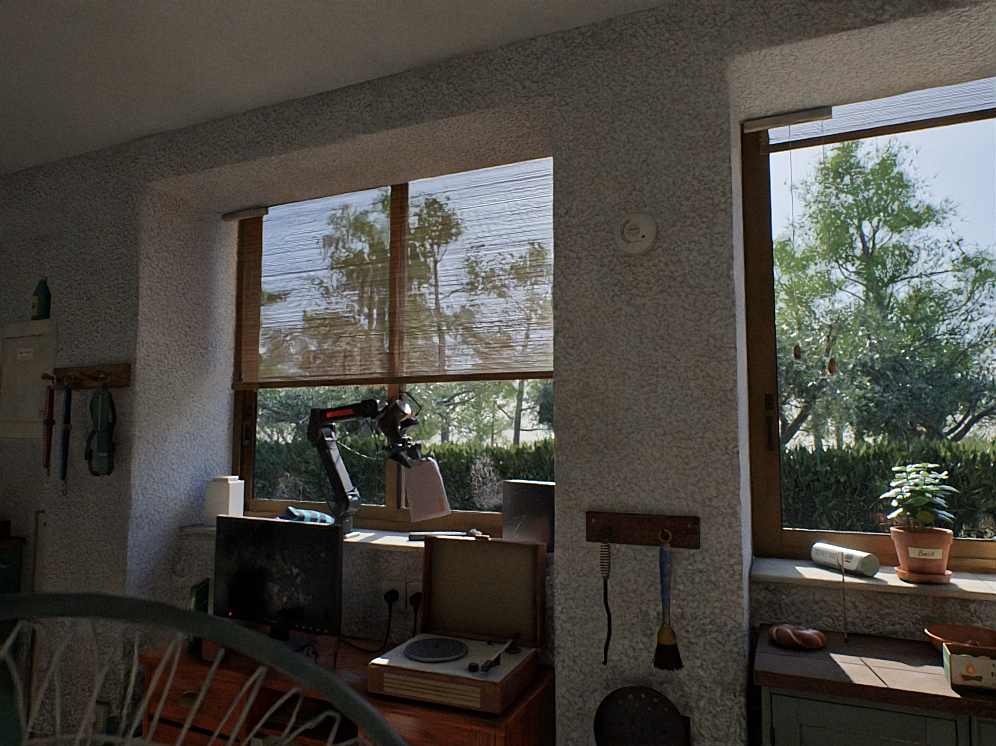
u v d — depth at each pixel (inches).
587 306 65.83
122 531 90.19
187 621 11.41
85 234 98.26
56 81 79.39
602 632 62.71
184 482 98.34
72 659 92.30
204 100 83.80
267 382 101.45
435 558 78.04
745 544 62.52
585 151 67.14
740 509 58.69
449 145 81.13
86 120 89.24
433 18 67.19
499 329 86.44
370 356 94.35
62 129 91.86
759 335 75.90
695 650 59.22
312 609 76.80
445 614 76.53
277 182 93.06
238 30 69.25
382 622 83.14
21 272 118.97
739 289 66.58
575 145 67.62
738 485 58.84
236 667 72.69
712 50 62.72
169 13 66.50
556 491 65.68
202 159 89.40
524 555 73.97
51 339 100.72
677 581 60.31
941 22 56.76
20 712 12.39
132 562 90.19
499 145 81.04
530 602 72.92
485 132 77.61
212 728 72.65
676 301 62.31
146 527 92.35
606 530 61.13
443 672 62.59
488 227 88.26
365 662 74.40
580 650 63.43
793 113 72.17
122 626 88.81
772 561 71.50
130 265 93.67
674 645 58.05
